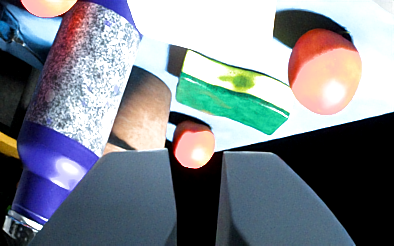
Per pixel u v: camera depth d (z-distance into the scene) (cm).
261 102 41.7
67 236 8.0
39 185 34.3
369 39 31.5
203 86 42.9
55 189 34.7
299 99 32.5
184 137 58.4
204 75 42.9
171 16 31.0
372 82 36.5
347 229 445.7
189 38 30.9
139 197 9.0
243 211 8.7
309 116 47.1
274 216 8.6
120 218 8.5
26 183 34.5
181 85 44.0
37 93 35.8
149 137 49.9
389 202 323.0
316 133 259.8
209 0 30.3
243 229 8.3
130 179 9.6
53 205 34.5
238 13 30.0
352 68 30.3
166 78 51.7
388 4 6.9
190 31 30.8
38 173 34.4
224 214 10.0
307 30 33.8
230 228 8.7
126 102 49.6
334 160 287.1
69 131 34.4
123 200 8.9
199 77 42.8
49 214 34.2
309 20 32.5
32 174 34.6
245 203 8.9
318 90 30.7
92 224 8.3
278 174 9.8
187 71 42.6
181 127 59.1
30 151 34.0
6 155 187.7
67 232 8.1
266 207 8.8
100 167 9.9
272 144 302.0
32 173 34.6
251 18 25.7
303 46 31.3
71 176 34.8
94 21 36.6
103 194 9.1
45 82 35.6
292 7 32.0
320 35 30.9
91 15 36.7
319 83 30.5
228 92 42.5
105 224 8.3
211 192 504.1
